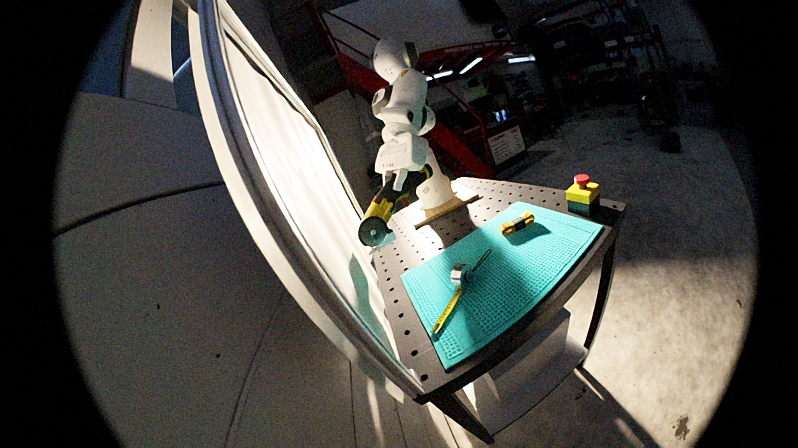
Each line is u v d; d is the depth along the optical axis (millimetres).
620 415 252
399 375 198
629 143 1851
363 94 2152
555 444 358
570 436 346
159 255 85
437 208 796
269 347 184
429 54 2501
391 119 411
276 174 199
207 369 88
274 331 210
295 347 232
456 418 298
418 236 687
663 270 526
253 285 216
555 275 280
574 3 1993
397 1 2101
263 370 153
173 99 115
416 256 576
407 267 547
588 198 320
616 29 1519
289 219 135
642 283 616
